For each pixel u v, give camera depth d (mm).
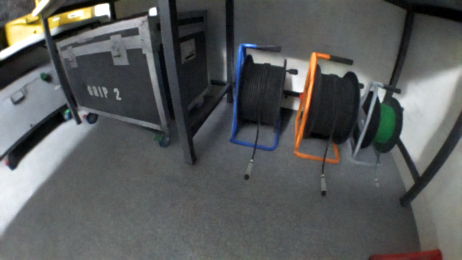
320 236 509
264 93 754
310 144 901
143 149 894
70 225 507
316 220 562
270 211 613
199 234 548
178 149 895
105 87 780
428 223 351
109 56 654
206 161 827
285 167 783
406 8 501
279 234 537
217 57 1178
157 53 603
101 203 617
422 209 419
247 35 1024
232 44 1028
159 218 591
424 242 328
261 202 647
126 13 1169
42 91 858
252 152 869
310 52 948
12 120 649
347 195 629
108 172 758
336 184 682
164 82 688
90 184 690
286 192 676
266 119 830
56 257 380
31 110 794
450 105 347
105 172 756
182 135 712
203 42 930
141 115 796
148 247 497
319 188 676
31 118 802
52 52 762
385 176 672
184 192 689
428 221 355
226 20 943
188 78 865
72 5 777
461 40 221
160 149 895
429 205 388
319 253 460
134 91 720
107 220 559
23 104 722
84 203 604
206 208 632
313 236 514
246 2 904
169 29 467
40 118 877
